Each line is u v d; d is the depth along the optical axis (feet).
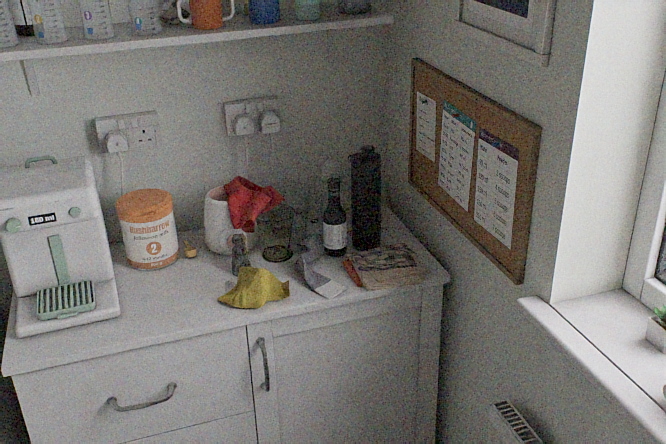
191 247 5.746
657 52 3.698
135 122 5.513
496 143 4.429
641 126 3.886
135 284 5.371
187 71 5.592
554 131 3.930
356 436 5.900
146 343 4.777
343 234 5.559
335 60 5.939
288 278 5.381
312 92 6.001
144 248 5.446
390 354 5.613
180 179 5.974
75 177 4.683
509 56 4.241
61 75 5.314
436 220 5.679
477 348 5.354
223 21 5.225
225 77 5.709
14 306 5.155
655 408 3.462
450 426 6.147
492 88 4.492
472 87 4.740
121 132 5.504
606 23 3.522
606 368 3.732
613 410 3.854
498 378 5.104
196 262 5.637
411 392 5.876
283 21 5.167
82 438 5.003
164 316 4.981
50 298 5.023
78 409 4.886
